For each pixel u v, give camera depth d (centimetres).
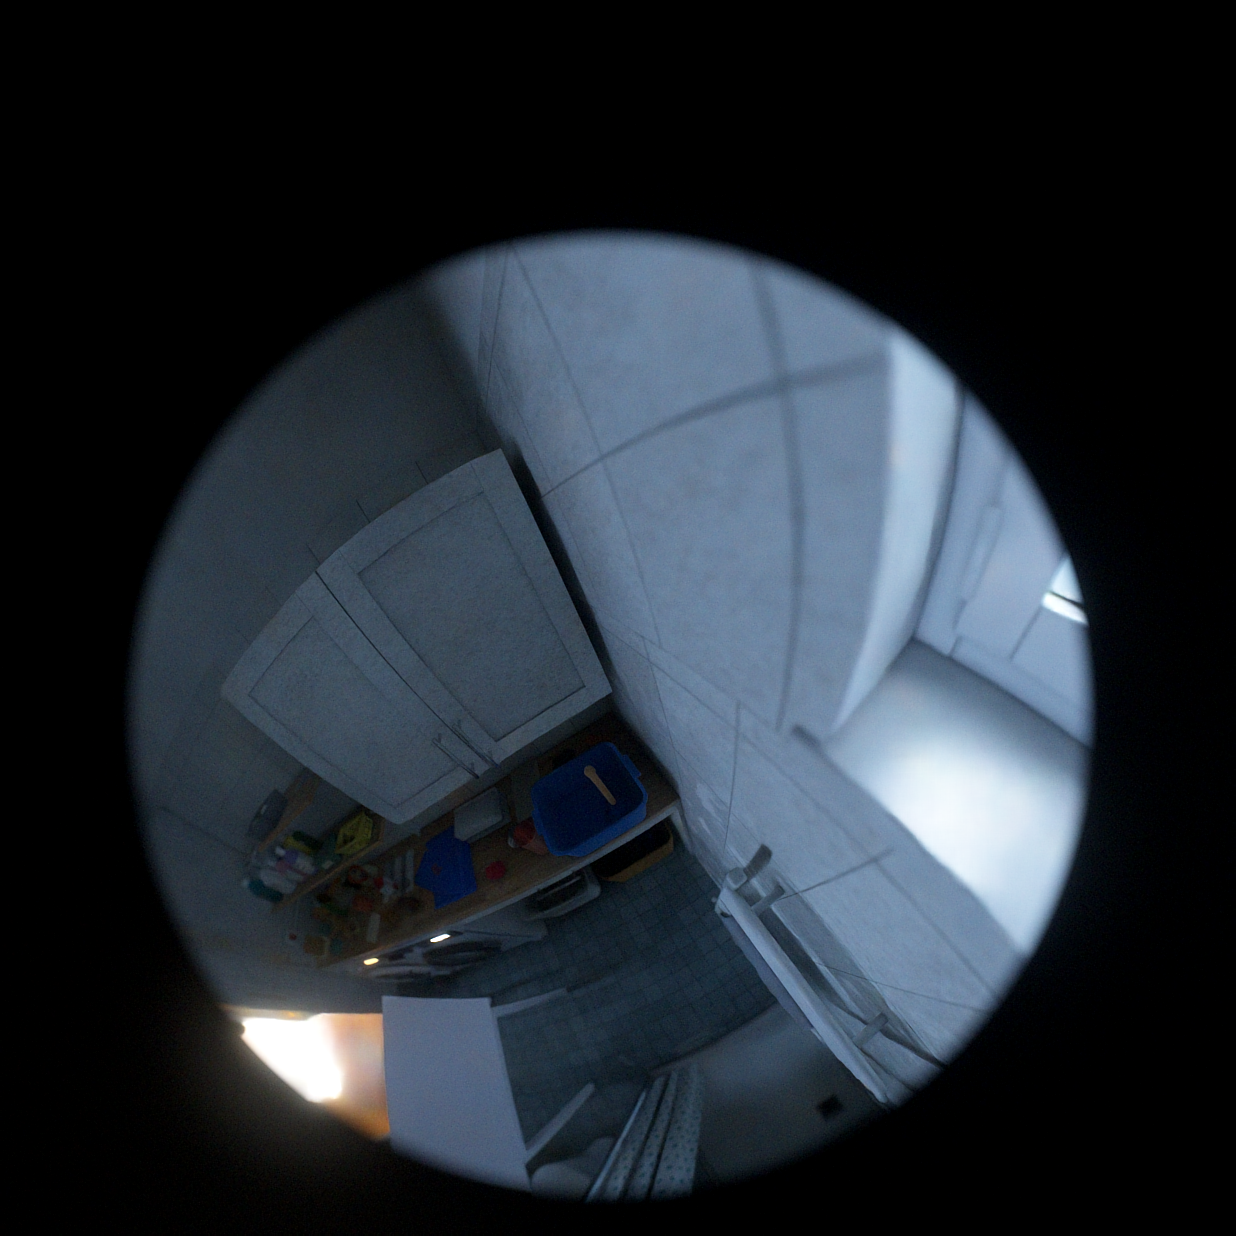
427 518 33.4
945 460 5.8
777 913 49.5
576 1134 46.7
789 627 15.1
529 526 42.1
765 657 18.9
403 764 57.6
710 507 14.5
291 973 62.4
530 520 41.5
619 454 17.6
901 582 10.0
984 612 9.6
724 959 103.0
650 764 101.1
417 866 100.6
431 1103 32.0
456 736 60.0
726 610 20.1
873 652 12.8
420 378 30.3
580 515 32.5
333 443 30.1
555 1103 61.4
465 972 128.9
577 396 15.1
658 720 60.4
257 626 41.5
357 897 87.2
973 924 5.5
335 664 38.2
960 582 11.3
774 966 32.1
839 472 6.5
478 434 47.0
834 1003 35.1
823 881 24.6
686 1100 39.4
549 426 22.0
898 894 12.9
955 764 10.7
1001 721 9.6
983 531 6.8
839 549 8.9
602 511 26.9
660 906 135.2
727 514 13.7
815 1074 42.8
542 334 10.6
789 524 10.6
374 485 42.9
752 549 13.9
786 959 27.5
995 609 8.6
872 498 6.1
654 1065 71.7
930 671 15.9
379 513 47.7
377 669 43.0
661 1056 74.6
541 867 86.0
